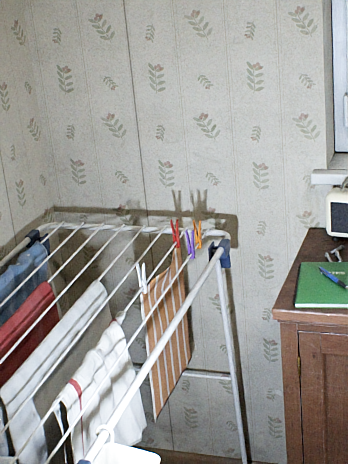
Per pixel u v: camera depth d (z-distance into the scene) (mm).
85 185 2596
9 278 2184
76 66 2453
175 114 2421
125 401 1670
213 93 2364
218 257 2204
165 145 2467
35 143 2534
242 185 2445
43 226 2475
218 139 2412
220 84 2348
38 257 2311
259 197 2444
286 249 2482
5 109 2369
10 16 2371
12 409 1731
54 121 2543
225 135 2401
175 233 2286
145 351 2769
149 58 2379
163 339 1860
